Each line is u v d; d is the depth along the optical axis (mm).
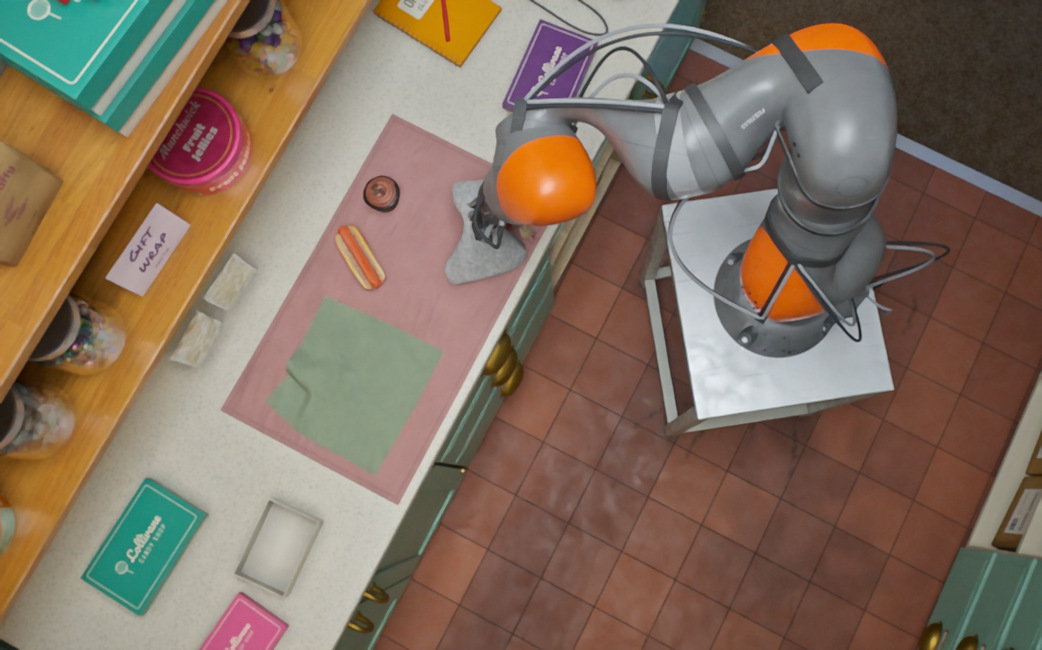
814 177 1263
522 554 2672
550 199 1346
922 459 2715
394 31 1988
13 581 1408
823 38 1284
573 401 2747
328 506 1817
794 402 1993
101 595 1789
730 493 2700
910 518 2686
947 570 2661
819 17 2955
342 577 1793
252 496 1820
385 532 1808
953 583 2478
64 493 1430
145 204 1509
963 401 2744
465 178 1930
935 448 2721
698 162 1302
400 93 1964
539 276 2155
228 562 1799
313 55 1553
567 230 2467
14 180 1095
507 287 1890
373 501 1818
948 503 2693
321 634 1775
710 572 2662
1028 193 2853
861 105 1227
